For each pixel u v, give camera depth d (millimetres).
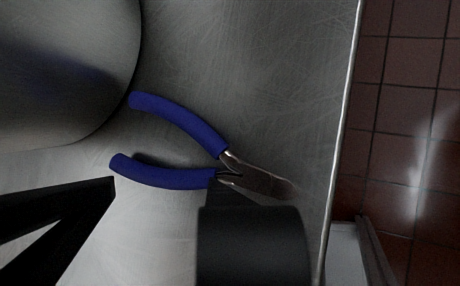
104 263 200
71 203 99
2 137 145
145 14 198
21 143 164
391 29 919
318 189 153
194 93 182
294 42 161
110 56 169
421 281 861
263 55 167
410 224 877
